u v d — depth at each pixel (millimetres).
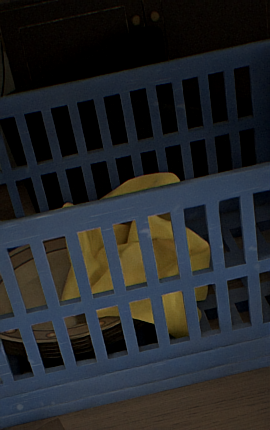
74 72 2235
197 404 871
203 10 2546
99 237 984
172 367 876
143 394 893
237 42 2626
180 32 2575
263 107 1061
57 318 810
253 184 757
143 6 2512
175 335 914
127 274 955
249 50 1011
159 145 1068
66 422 881
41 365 843
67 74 2218
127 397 892
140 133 1709
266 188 762
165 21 2546
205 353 873
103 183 1892
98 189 1918
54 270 1047
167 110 1671
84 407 889
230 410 856
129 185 1001
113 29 2533
